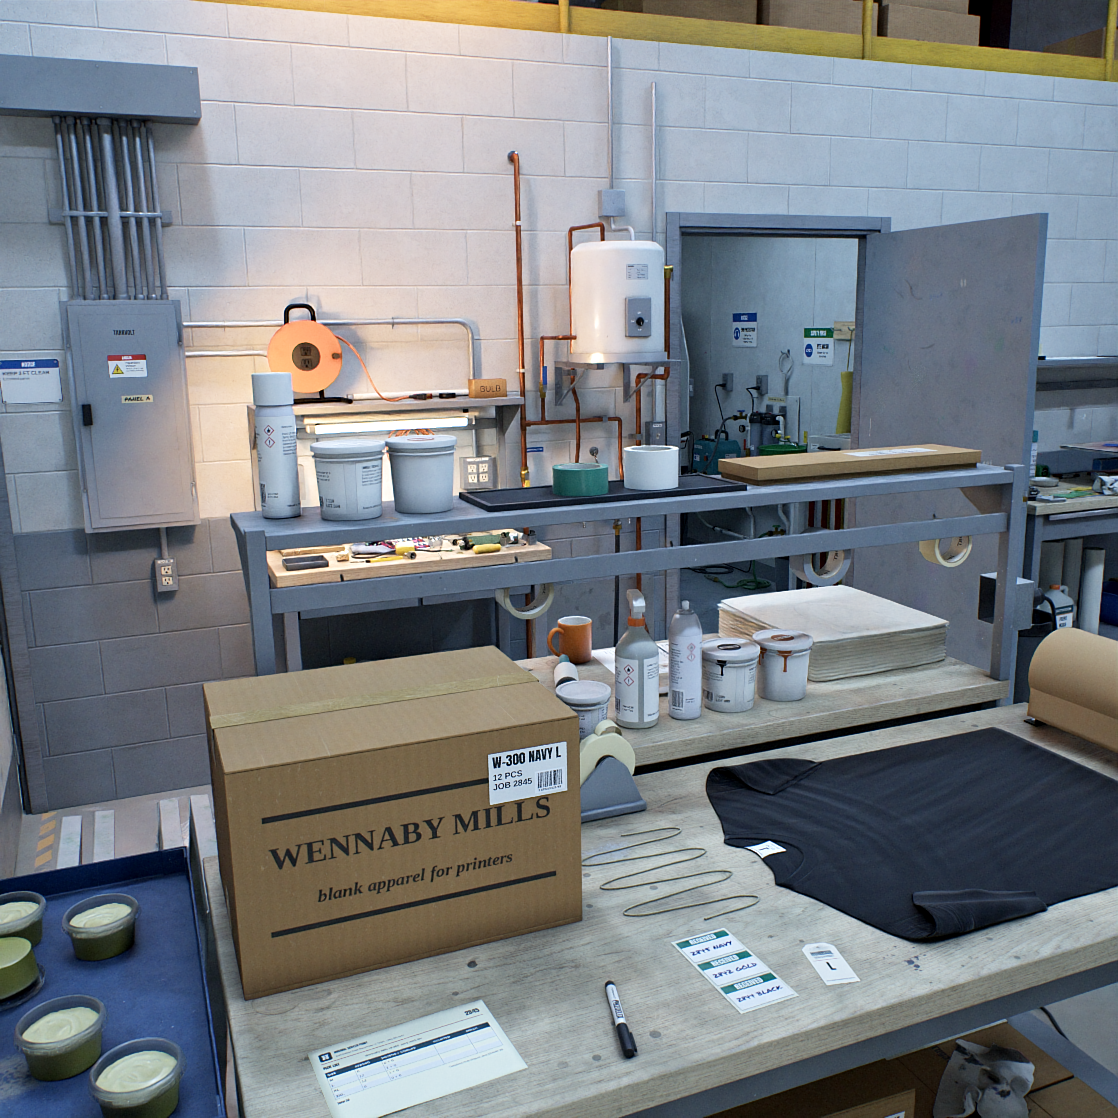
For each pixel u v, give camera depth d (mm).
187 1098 1183
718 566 7516
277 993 1351
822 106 4516
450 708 1470
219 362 3806
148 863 1664
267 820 1302
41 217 3516
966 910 1459
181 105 3472
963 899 1515
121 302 3563
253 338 3834
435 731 1388
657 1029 1268
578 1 7272
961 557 2258
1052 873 1599
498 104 4006
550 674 2442
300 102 3746
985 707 2358
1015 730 2165
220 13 3601
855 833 1733
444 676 1606
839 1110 1627
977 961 1390
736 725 2111
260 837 1303
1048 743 2096
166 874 1674
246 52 3653
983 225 4091
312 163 3799
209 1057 1249
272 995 1347
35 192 3496
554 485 1988
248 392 3862
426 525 1782
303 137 3771
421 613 4267
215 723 1428
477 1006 1317
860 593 2743
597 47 4107
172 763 4008
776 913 1512
